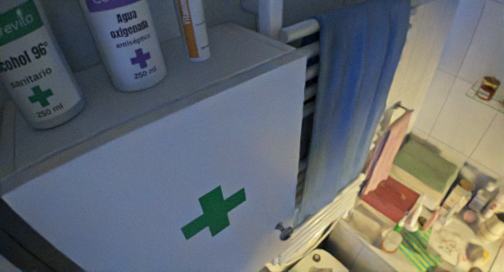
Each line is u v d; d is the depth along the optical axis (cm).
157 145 23.6
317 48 42.4
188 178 28.4
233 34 36.2
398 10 51.3
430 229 128.7
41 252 38.9
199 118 25.1
